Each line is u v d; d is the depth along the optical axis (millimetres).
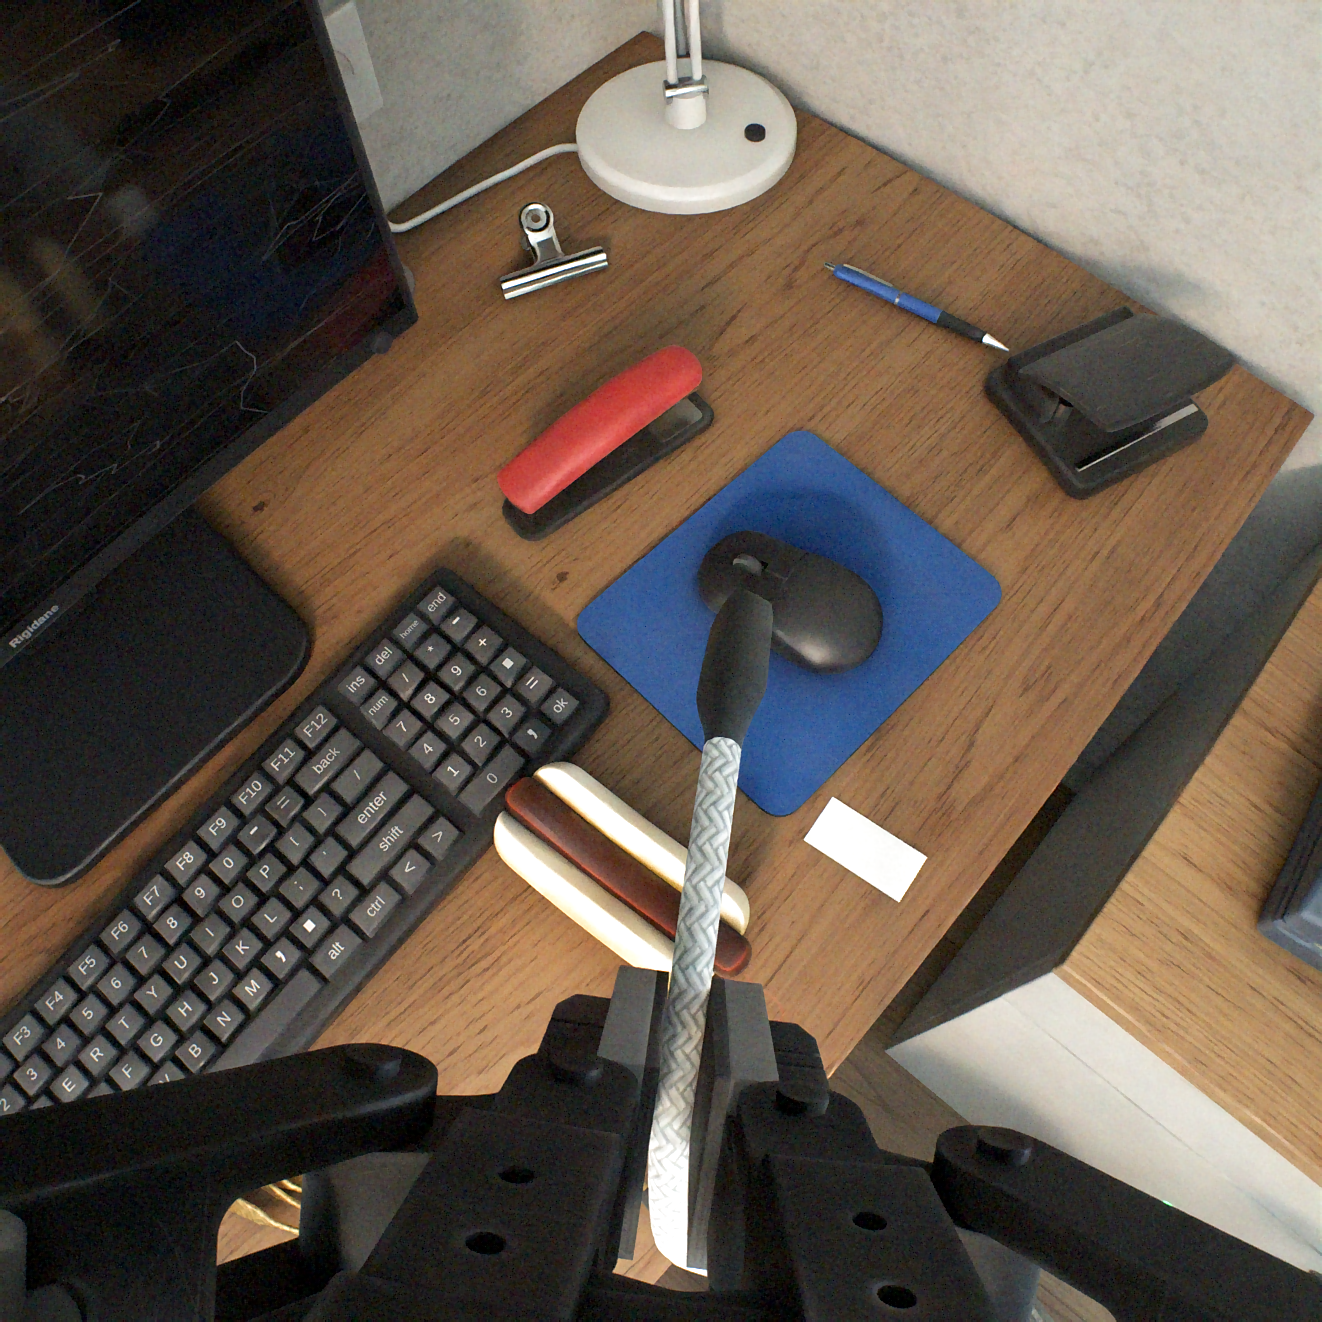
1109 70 628
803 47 790
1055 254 743
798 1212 69
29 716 609
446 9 701
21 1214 64
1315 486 747
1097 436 657
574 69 839
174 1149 74
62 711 609
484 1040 538
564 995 546
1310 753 582
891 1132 1179
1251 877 555
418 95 734
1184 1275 73
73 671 620
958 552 640
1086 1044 646
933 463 671
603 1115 92
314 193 485
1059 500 657
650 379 632
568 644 628
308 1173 91
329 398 711
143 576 645
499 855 578
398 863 557
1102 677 607
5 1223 60
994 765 588
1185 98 606
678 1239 147
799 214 765
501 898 568
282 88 433
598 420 625
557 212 775
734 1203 96
